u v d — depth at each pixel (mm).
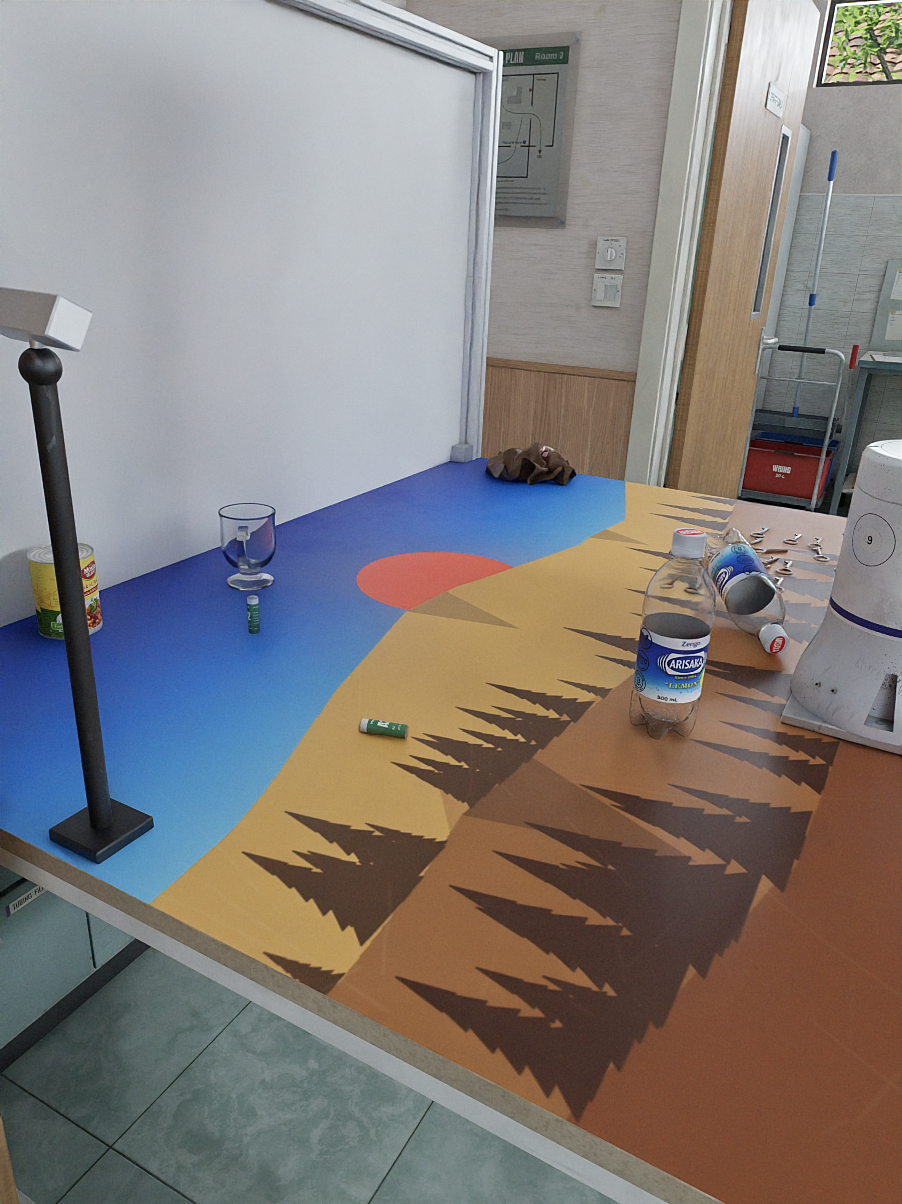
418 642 1137
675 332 2573
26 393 1089
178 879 708
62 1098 1481
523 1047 574
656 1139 519
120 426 1223
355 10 1390
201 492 1387
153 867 720
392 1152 1415
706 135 2395
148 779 834
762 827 802
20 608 1150
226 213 1305
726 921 688
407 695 1005
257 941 650
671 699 911
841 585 953
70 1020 1624
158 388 1266
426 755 890
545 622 1213
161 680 1016
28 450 1109
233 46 1248
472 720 959
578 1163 549
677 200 2396
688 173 2375
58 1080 1511
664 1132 523
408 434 1882
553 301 2661
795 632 1215
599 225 2528
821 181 4711
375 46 1512
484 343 2002
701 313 2624
